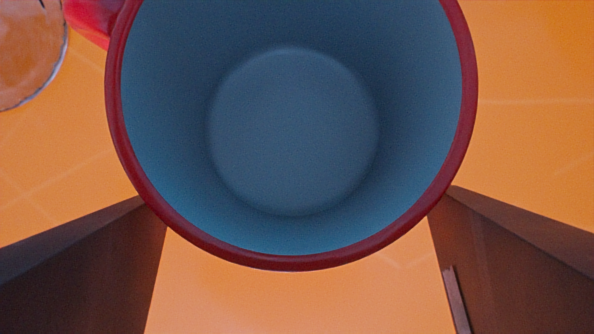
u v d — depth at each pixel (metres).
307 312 0.182
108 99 0.091
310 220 0.156
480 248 0.083
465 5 0.188
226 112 0.182
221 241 0.091
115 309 0.087
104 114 0.186
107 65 0.092
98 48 0.187
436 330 0.182
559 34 0.187
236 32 0.151
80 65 0.186
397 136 0.146
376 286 0.183
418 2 0.101
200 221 0.097
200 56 0.143
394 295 0.183
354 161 0.181
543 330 0.061
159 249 0.114
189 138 0.150
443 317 0.182
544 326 0.061
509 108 0.186
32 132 0.185
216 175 0.174
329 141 0.182
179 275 0.183
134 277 0.097
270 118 0.182
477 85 0.092
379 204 0.117
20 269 0.061
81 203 0.184
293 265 0.090
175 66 0.127
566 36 0.187
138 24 0.095
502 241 0.073
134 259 0.098
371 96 0.180
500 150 0.185
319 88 0.183
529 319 0.065
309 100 0.183
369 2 0.121
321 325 0.182
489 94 0.186
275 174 0.181
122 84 0.093
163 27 0.108
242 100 0.182
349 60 0.176
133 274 0.097
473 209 0.086
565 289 0.056
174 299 0.182
